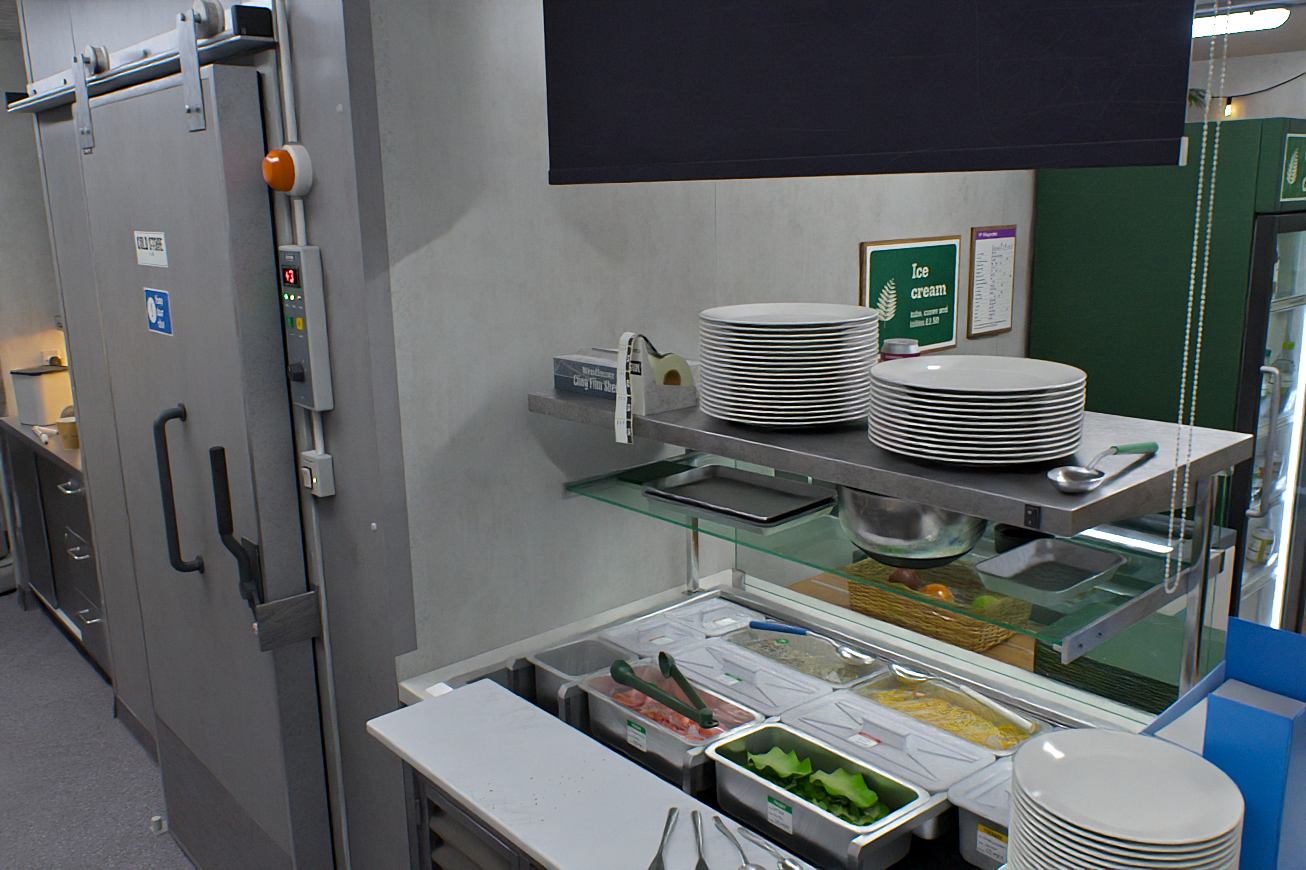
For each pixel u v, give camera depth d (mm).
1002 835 1516
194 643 2634
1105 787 1195
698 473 2062
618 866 1408
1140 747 1266
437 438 2029
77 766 3526
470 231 2010
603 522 2335
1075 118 1229
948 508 1371
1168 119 1153
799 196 2595
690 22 1657
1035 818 1167
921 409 1483
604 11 1803
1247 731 1212
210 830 2784
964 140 1339
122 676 3711
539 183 2096
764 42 1554
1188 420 3019
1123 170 3045
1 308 4641
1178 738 1299
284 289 2055
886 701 1954
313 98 1922
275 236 2099
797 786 1663
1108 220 3099
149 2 2469
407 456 1993
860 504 1580
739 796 1660
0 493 5719
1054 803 1155
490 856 1935
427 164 1931
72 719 3849
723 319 1755
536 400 2031
